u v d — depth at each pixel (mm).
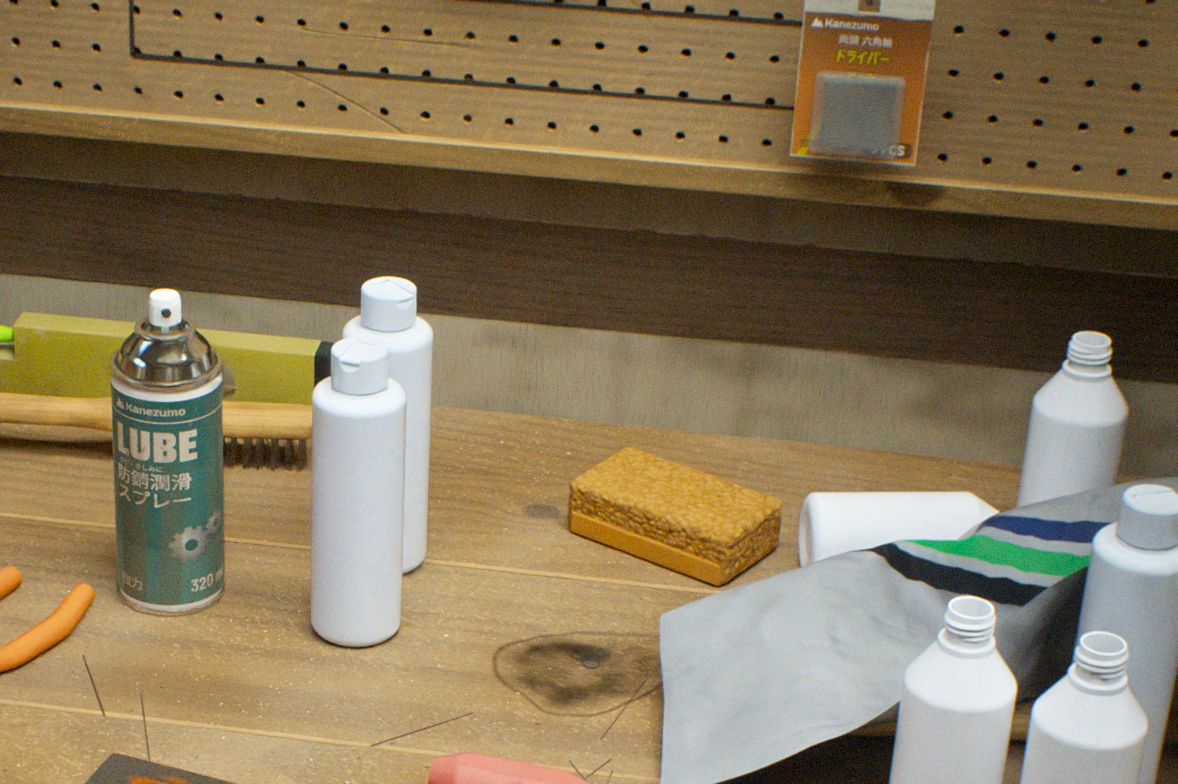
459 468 1747
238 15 1681
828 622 1475
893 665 1469
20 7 1706
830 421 1776
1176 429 1732
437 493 1719
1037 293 1704
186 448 1539
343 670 1545
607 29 1640
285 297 1807
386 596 1549
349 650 1563
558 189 1733
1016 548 1516
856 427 1774
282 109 1706
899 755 1377
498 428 1794
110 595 1612
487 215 1752
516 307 1778
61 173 1796
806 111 1613
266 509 1700
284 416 1725
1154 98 1596
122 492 1565
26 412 1732
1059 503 1531
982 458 1768
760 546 1639
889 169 1648
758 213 1715
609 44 1644
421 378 1569
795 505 1710
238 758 1470
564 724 1501
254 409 1732
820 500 1602
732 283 1741
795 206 1708
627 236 1739
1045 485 1624
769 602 1488
